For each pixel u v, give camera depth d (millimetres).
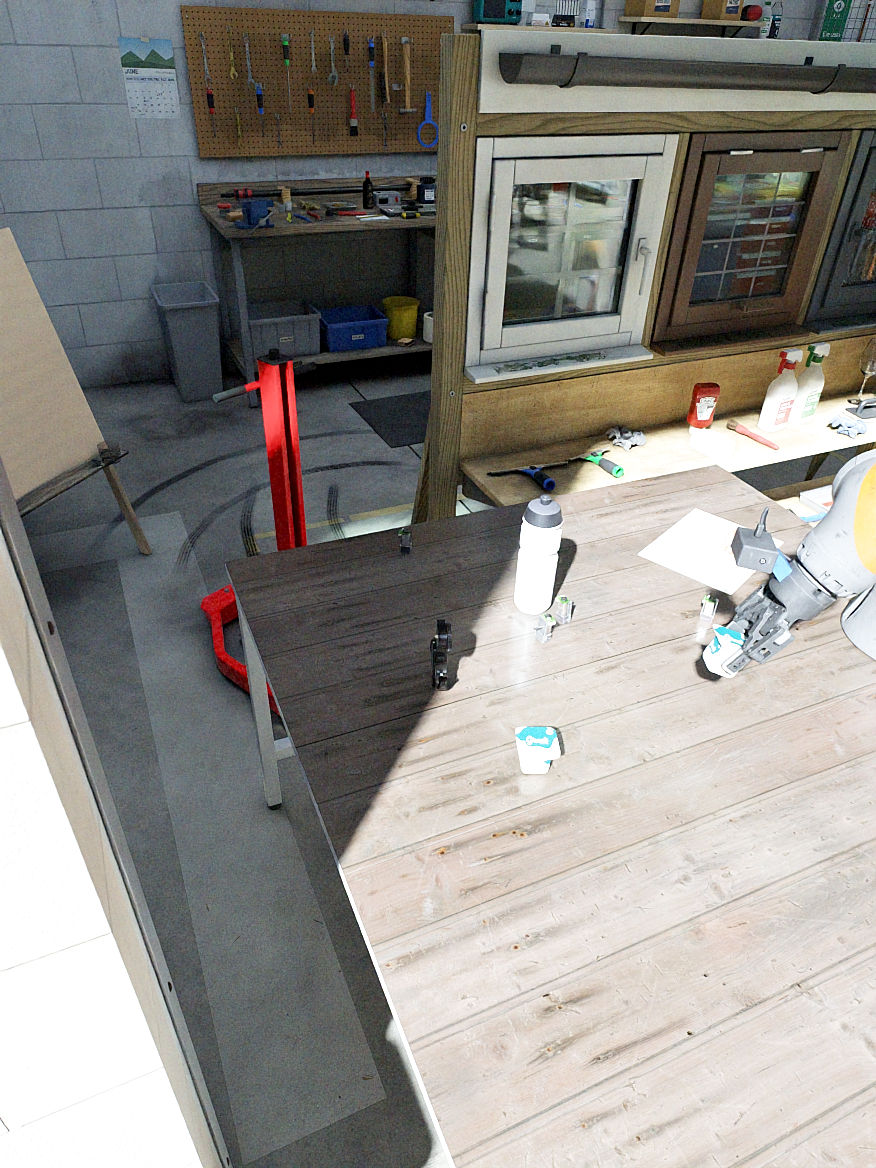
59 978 592
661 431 2590
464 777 1181
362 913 996
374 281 4690
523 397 2342
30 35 3450
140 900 831
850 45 2134
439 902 1011
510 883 1037
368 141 4230
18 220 3800
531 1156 786
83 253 3989
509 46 1780
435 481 2397
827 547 992
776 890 1039
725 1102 831
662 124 2053
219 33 3704
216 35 3703
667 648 1443
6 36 3419
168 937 1762
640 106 1984
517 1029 886
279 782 2131
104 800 712
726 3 4444
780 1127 813
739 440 2549
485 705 1308
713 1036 885
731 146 2163
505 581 1604
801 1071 858
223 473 3572
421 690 1333
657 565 1668
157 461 3650
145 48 3638
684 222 2234
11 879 518
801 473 3739
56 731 553
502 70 1774
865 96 2243
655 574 1640
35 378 2535
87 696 2378
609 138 2005
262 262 4369
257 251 4327
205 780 2128
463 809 1133
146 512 3272
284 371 2001
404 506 3373
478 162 1902
